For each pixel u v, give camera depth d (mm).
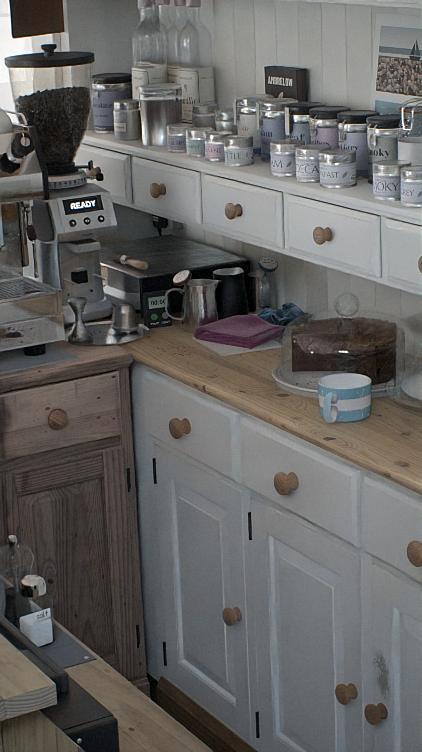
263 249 3940
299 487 3101
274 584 3308
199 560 3567
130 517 3731
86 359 3560
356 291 3624
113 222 3774
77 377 3579
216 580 3513
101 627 3739
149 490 3721
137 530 3748
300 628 3232
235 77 3911
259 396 3246
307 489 3077
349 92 3510
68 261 3811
